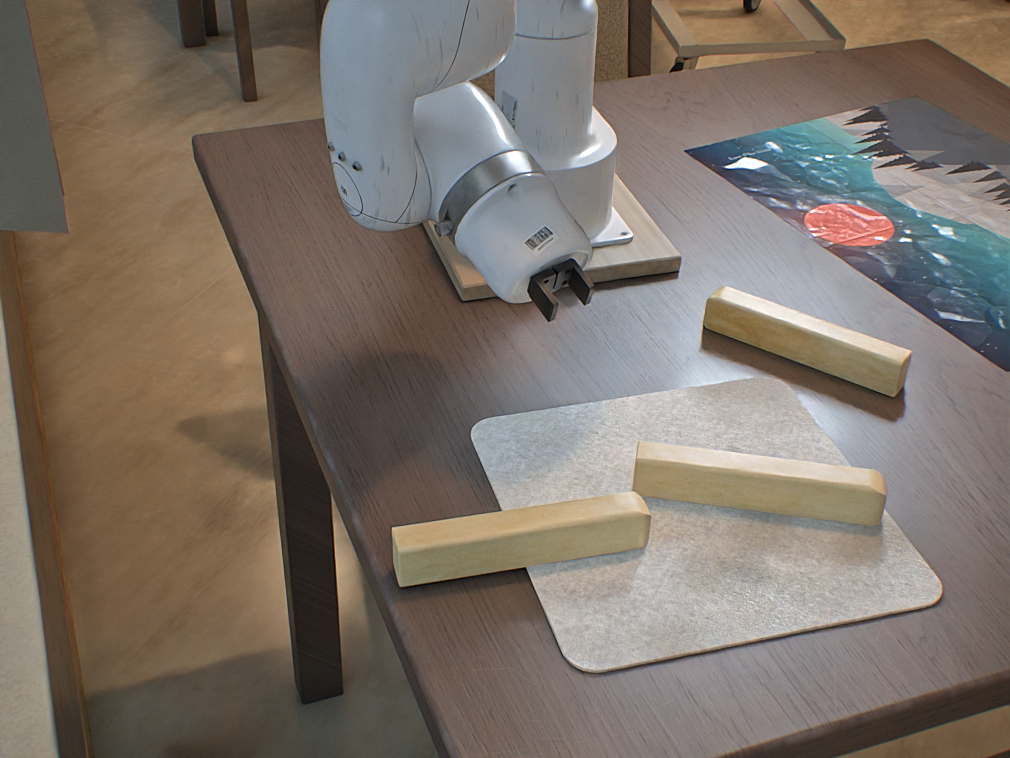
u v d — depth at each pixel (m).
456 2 0.799
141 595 1.849
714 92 1.421
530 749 0.710
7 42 1.339
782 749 0.720
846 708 0.738
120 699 1.698
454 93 0.889
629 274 1.103
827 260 1.137
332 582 1.590
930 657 0.770
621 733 0.720
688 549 0.836
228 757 1.628
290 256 1.123
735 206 1.213
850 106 1.399
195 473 2.064
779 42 3.227
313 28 3.586
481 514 0.814
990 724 1.697
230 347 2.347
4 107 1.380
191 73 3.322
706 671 0.757
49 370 2.278
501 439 0.923
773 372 1.000
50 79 3.271
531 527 0.805
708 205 1.214
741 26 3.667
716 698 0.741
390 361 1.001
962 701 0.758
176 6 3.695
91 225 2.689
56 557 1.718
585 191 1.087
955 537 0.854
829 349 0.989
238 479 2.055
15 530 1.110
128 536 1.945
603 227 1.128
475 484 0.887
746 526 0.855
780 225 1.186
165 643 1.777
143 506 1.999
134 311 2.434
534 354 1.013
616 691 0.744
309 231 1.159
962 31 3.667
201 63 3.375
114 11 3.653
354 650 1.774
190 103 3.177
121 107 3.149
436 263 1.119
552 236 0.852
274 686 1.721
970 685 0.755
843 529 0.855
